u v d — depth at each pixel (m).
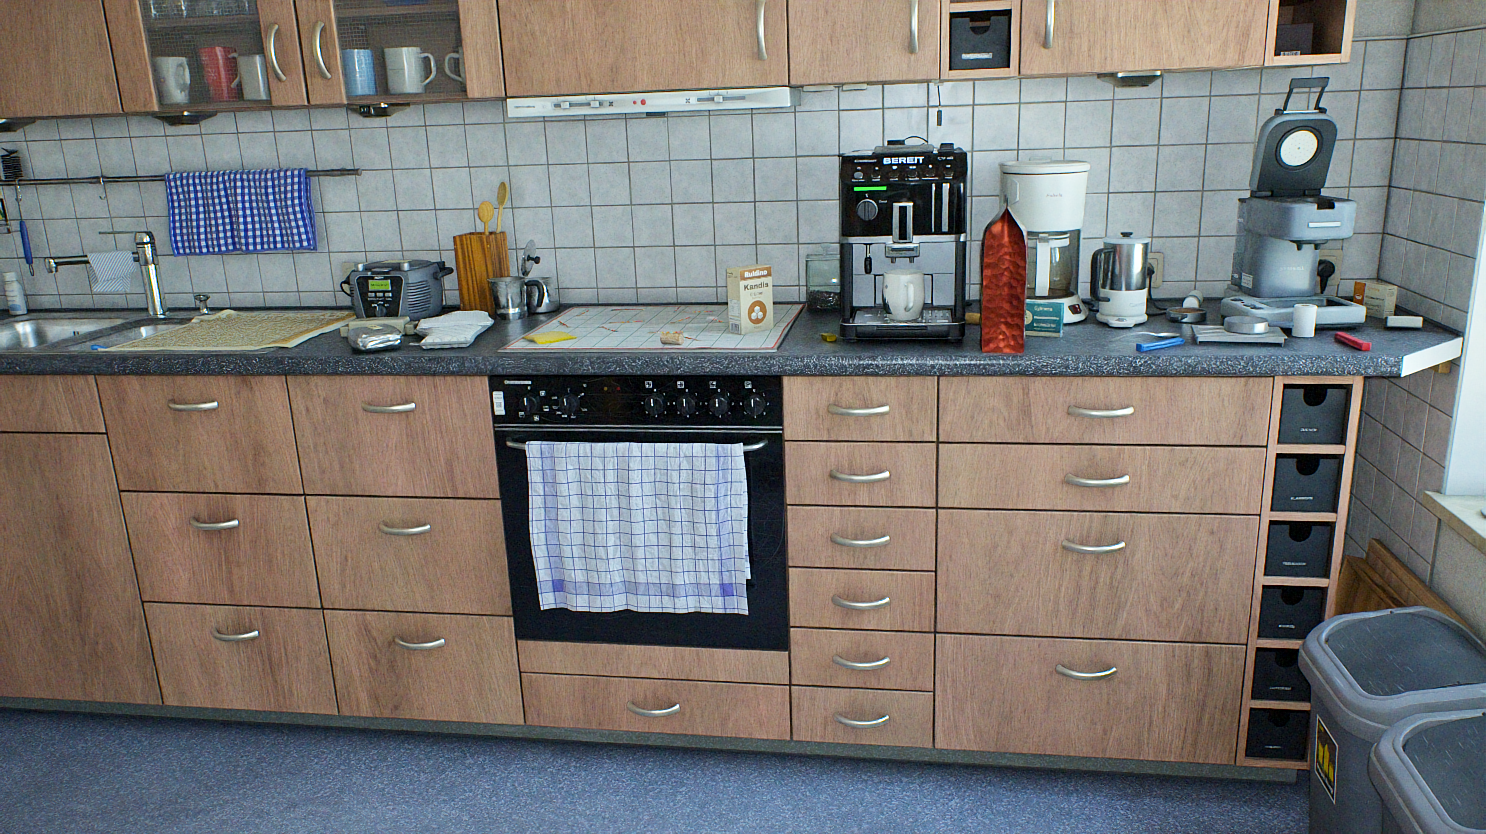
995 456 2.085
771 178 2.571
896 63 2.141
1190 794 2.265
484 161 2.669
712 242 2.636
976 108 2.455
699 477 2.128
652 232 2.652
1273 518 2.038
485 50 2.261
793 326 2.363
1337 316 2.103
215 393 2.315
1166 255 2.479
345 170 2.686
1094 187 2.463
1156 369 1.973
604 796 2.333
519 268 2.731
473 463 2.265
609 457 2.152
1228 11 2.024
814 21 2.143
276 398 2.295
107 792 2.415
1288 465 2.011
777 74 2.183
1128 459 2.046
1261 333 2.024
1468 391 2.060
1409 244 2.266
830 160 2.538
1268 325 2.023
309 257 2.813
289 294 2.851
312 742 2.581
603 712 2.385
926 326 2.115
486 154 2.663
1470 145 2.017
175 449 2.370
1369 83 2.317
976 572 2.157
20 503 2.474
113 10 2.364
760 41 2.144
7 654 2.603
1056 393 2.033
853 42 2.143
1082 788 2.298
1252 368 1.946
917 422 2.091
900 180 2.124
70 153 2.837
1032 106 2.435
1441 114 2.131
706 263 2.653
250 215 2.751
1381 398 2.398
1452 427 2.082
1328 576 2.058
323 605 2.422
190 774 2.471
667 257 2.664
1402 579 2.240
